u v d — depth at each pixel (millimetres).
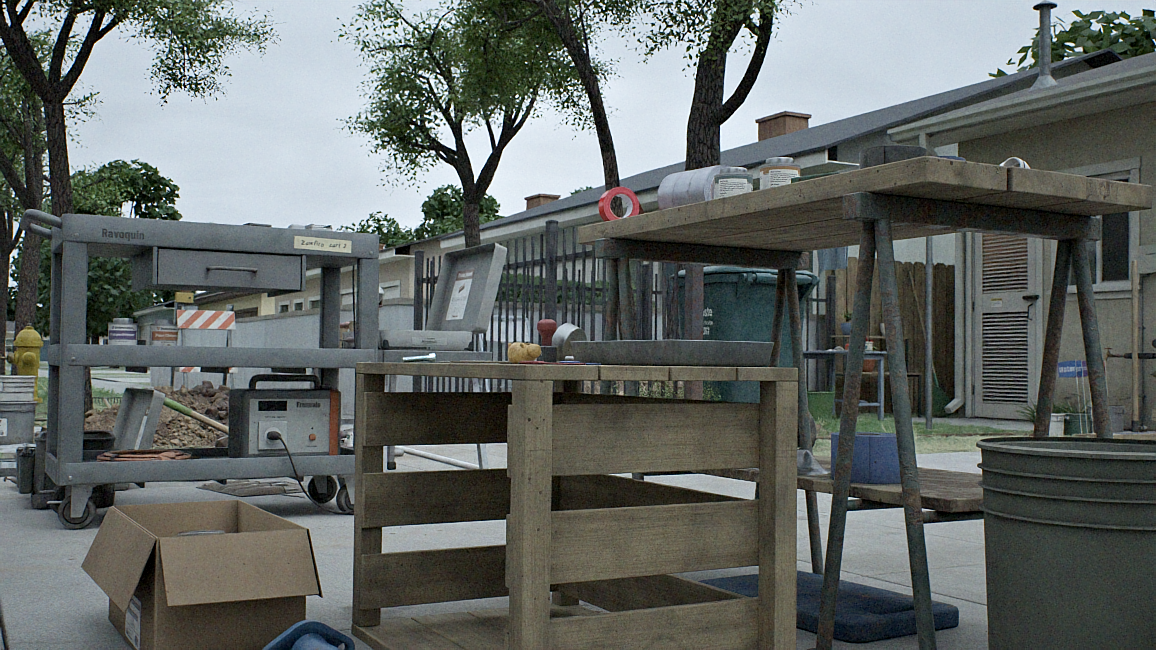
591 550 1466
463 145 15920
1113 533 1311
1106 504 1314
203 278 3225
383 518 1924
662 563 1517
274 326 12578
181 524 2097
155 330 3250
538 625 1385
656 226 2227
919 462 5632
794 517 1577
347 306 10226
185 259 3203
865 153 1833
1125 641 1308
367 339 3445
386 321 9339
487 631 1896
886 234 1713
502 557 2027
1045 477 1346
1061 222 1910
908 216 1744
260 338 13134
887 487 1806
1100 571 1316
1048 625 1351
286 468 3316
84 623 2001
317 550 2802
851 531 3236
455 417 1990
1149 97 9085
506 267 7441
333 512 3382
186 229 3198
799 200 1852
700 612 1544
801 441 2537
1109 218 9580
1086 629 1323
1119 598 1309
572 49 8802
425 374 1674
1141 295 9239
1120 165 9436
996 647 1432
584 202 17971
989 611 1457
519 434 1394
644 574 1503
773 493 1566
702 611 1546
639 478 2308
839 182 1769
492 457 5624
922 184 1633
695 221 2110
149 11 9659
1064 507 1337
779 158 2096
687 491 1722
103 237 3095
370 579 1911
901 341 1688
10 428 6073
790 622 1569
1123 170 9423
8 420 6069
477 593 2003
